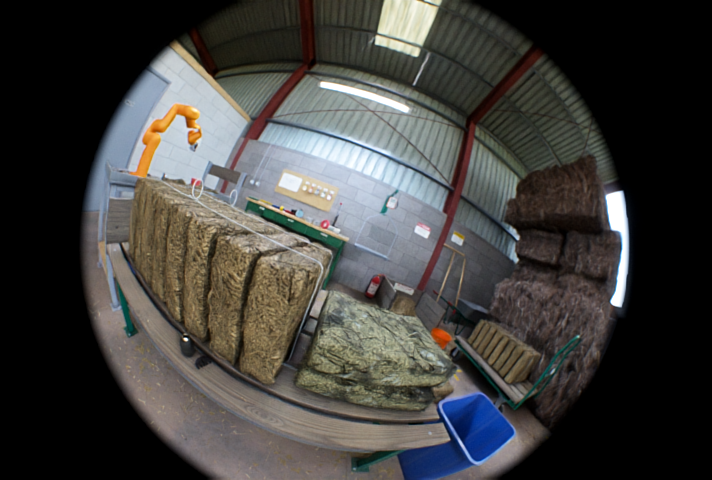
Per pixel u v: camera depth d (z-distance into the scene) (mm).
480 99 2275
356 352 326
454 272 3059
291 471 196
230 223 367
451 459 177
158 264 278
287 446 327
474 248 3018
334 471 250
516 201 2410
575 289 849
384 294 2571
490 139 3060
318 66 2848
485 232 3288
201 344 289
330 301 535
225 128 2231
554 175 1426
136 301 193
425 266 3040
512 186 3198
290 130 3081
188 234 255
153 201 241
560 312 771
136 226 257
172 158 1416
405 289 3006
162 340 194
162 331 214
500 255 3040
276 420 212
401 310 2530
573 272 982
